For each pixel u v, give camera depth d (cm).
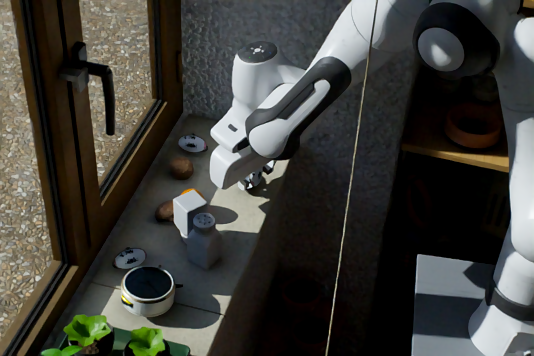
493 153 186.9
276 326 213.6
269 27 176.4
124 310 154.1
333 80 138.0
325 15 171.5
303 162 196.6
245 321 191.5
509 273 147.8
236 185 179.3
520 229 132.4
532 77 123.4
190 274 161.1
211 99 191.8
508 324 152.9
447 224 229.1
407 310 252.5
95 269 163.5
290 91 143.0
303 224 208.9
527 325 152.3
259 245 187.8
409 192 224.3
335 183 198.3
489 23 121.4
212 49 183.3
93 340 137.5
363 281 215.9
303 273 219.6
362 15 132.7
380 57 136.4
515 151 132.5
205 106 193.4
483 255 283.6
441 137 189.8
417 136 189.6
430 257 176.0
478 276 173.0
